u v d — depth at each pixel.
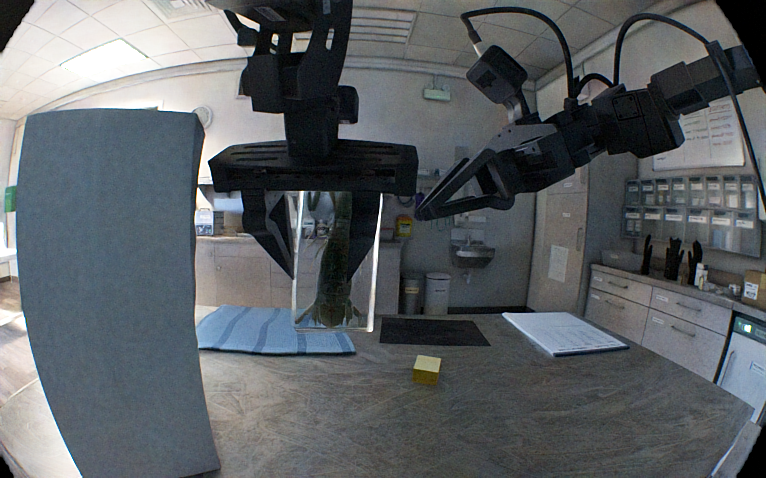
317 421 0.360
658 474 0.199
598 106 0.233
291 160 0.194
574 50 2.437
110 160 0.176
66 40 1.632
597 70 2.229
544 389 0.433
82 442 0.167
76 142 0.157
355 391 0.439
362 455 0.303
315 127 0.188
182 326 0.228
